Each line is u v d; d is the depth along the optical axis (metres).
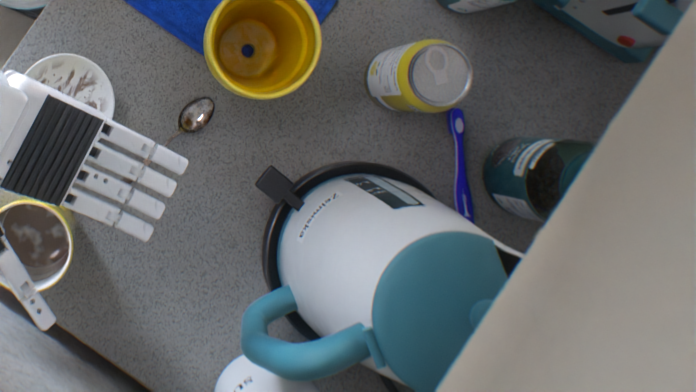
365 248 0.557
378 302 0.515
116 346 0.738
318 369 0.518
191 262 0.742
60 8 0.754
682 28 0.258
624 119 0.255
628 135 0.248
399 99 0.664
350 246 0.575
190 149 0.747
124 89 0.750
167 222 0.744
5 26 1.667
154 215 0.584
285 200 0.706
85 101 0.742
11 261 0.538
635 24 0.662
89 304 0.740
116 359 0.738
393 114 0.749
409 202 0.589
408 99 0.648
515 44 0.753
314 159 0.747
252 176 0.746
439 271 0.512
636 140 0.243
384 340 0.513
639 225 0.217
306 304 0.642
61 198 0.543
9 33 1.666
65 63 0.737
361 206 0.612
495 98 0.750
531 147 0.672
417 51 0.642
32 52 0.752
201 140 0.748
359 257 0.557
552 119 0.749
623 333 0.198
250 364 0.703
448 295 0.510
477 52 0.752
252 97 0.651
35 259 0.735
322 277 0.598
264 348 0.560
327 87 0.751
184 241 0.743
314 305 0.619
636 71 0.752
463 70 0.639
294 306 0.674
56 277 0.649
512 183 0.676
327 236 0.615
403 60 0.648
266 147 0.748
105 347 0.738
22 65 0.751
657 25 0.595
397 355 0.512
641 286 0.202
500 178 0.697
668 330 0.186
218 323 0.739
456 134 0.733
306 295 0.635
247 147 0.748
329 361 0.518
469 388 0.241
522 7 0.755
